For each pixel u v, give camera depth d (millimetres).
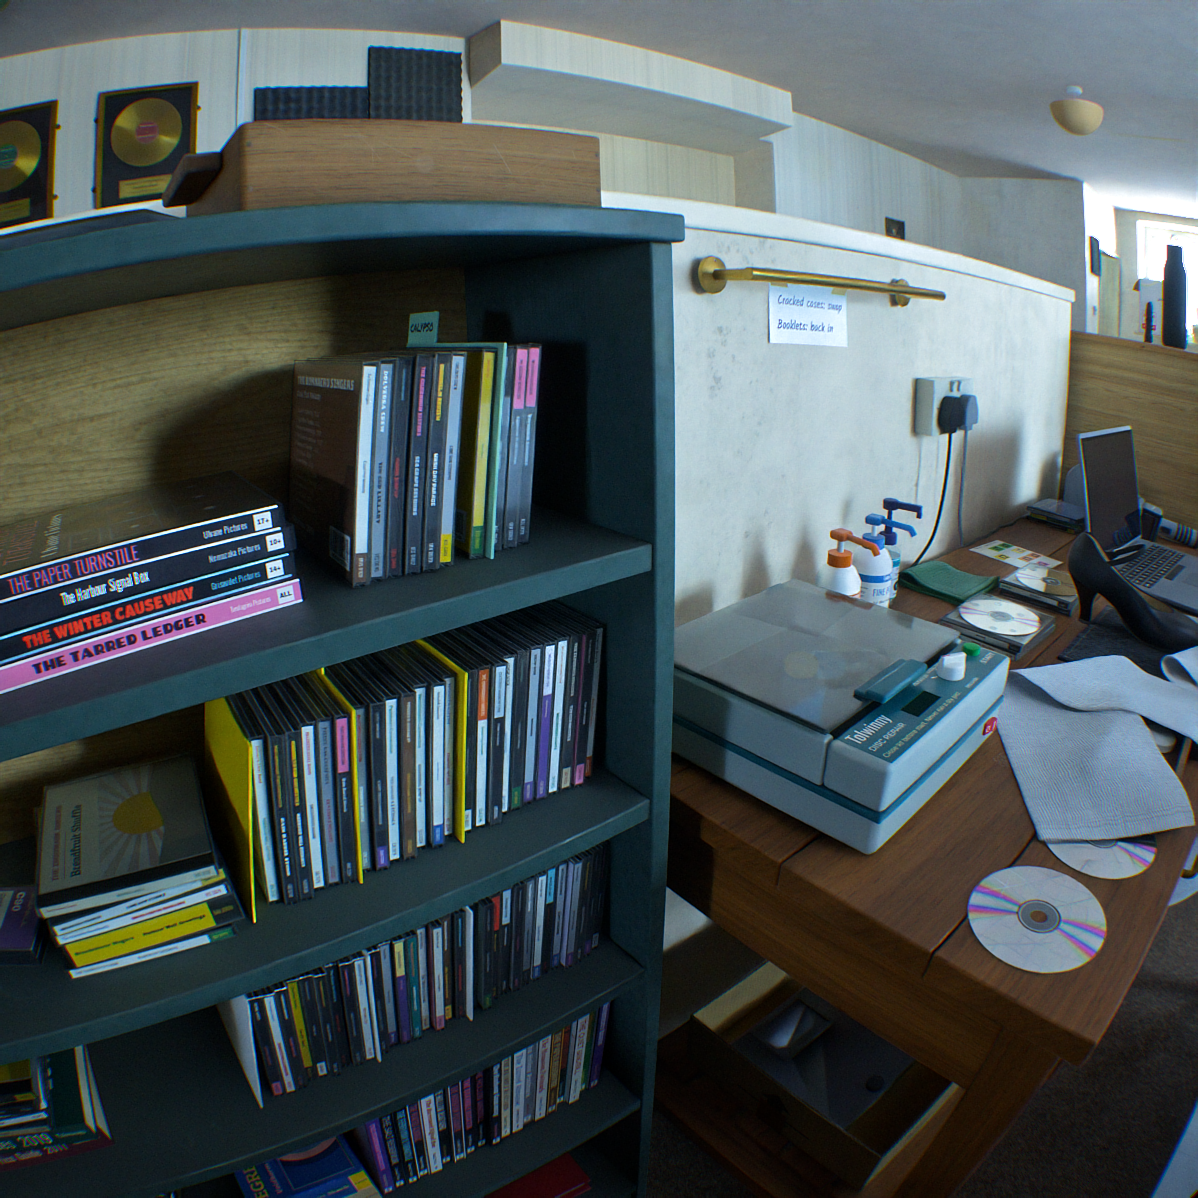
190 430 487
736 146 4155
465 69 2870
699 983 1148
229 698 440
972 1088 427
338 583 425
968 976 411
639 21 2682
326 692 451
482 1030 549
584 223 373
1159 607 843
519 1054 619
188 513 365
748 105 3548
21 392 399
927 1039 481
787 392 870
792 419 888
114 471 459
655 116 3560
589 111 3408
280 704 437
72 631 316
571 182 393
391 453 406
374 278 539
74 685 304
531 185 379
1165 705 636
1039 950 414
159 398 466
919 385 1042
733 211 734
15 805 455
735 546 883
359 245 333
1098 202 4891
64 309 353
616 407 472
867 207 4799
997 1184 738
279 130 288
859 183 4684
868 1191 667
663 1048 943
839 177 4540
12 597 291
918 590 1048
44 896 327
